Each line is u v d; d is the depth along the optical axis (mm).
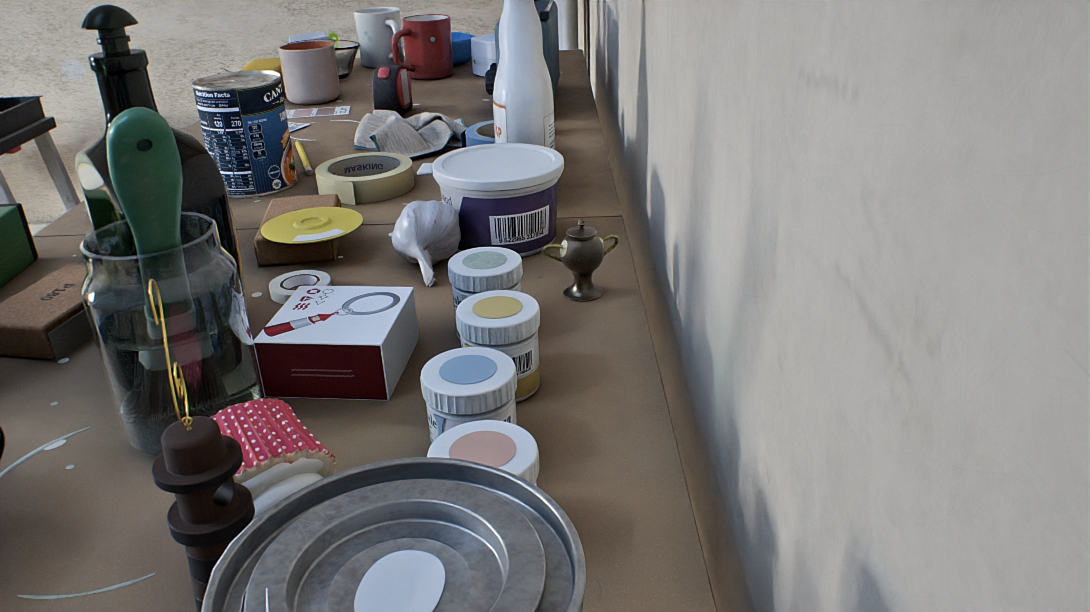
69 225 833
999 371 174
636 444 477
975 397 185
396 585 235
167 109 2578
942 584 204
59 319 589
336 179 854
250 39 2488
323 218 732
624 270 689
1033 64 158
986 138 176
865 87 243
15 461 483
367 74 1455
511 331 494
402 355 556
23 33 2478
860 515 259
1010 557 172
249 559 246
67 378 565
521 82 778
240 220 827
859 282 253
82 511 442
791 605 341
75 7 2447
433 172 716
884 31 228
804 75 301
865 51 242
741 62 399
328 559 246
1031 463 163
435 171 708
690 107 548
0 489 460
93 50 2500
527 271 694
